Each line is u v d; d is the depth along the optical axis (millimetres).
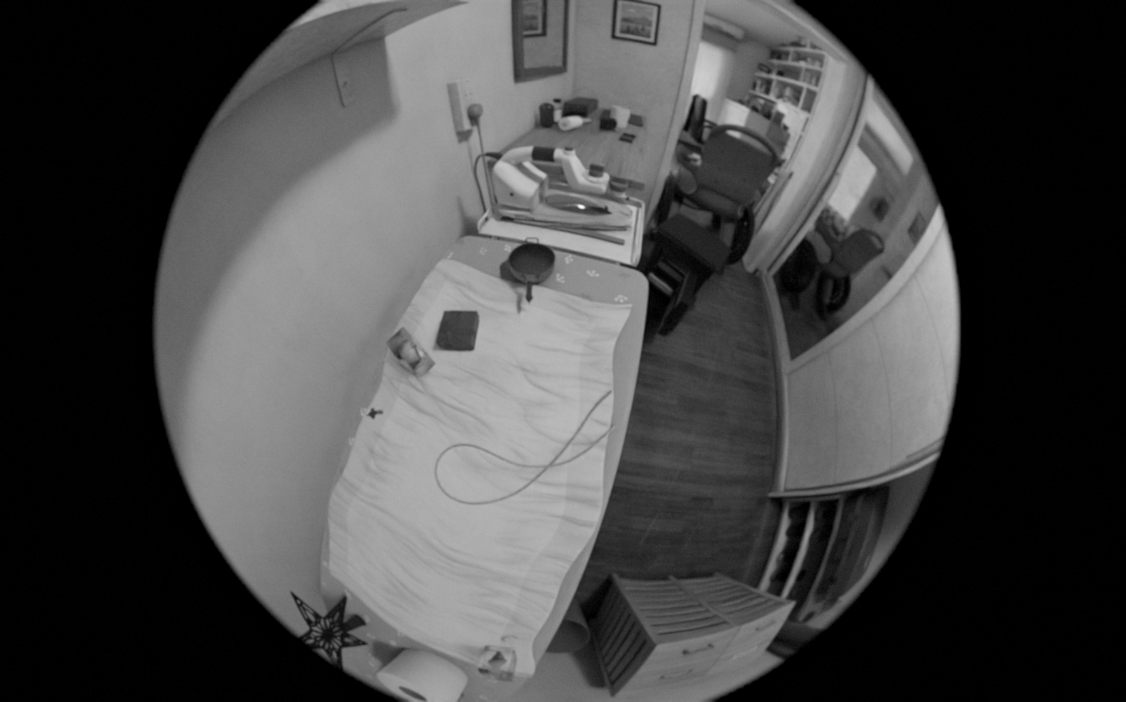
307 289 237
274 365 190
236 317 117
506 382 313
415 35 158
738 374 1223
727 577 560
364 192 286
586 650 388
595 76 889
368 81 163
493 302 373
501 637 129
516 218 488
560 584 184
